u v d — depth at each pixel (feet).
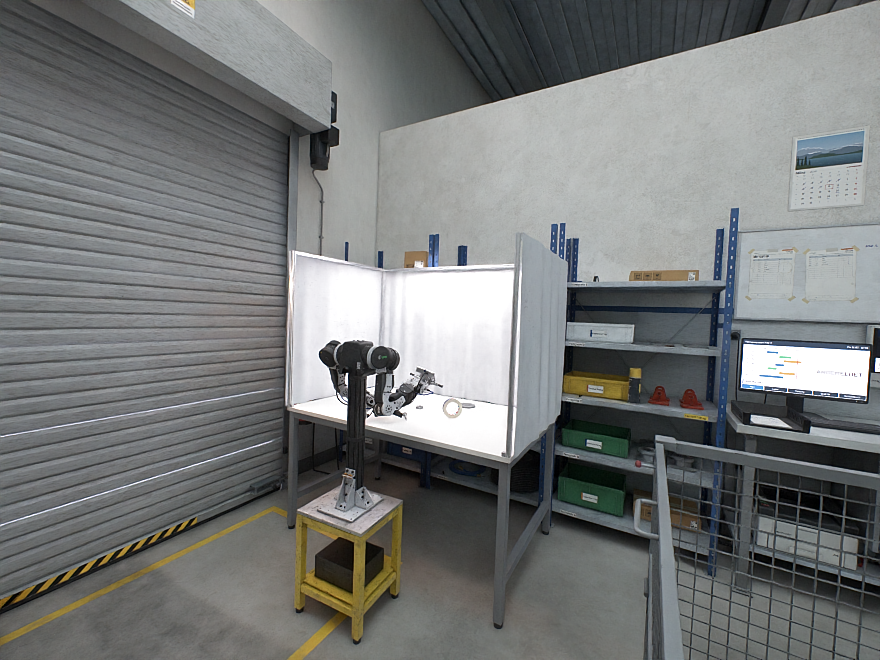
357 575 4.993
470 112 10.701
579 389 8.071
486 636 5.237
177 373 7.208
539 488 8.175
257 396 8.667
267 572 6.344
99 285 6.171
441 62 15.553
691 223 8.119
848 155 6.903
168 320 7.065
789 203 7.317
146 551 6.765
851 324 6.914
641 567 6.842
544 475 7.755
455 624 5.421
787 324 7.357
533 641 5.185
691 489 8.169
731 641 5.309
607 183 8.940
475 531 7.789
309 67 8.237
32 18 5.454
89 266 6.083
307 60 8.182
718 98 7.862
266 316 8.882
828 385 6.631
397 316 9.853
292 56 7.849
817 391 6.702
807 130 7.184
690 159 8.116
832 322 7.040
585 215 9.193
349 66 11.044
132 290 6.554
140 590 5.838
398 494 9.258
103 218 6.194
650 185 8.496
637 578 6.544
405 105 13.533
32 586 5.513
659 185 8.409
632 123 8.663
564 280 7.424
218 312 7.873
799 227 7.212
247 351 8.453
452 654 4.939
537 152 9.762
